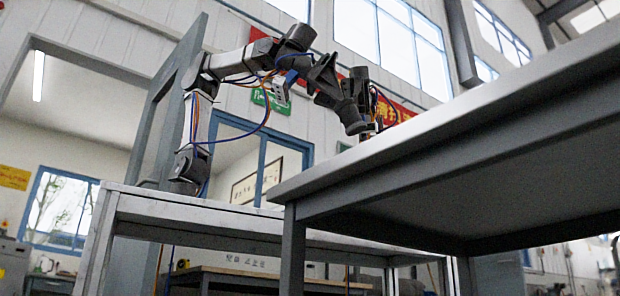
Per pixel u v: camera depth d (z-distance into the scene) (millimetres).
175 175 880
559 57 295
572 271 6122
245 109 2974
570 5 10362
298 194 603
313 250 1136
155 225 946
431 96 4997
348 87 938
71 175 4778
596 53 270
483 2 8073
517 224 748
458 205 632
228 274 1733
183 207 744
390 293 1203
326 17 4097
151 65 2595
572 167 472
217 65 1012
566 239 710
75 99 4048
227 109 2846
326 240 870
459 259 892
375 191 473
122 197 696
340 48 4047
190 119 928
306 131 3307
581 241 6923
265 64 954
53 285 3780
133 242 1591
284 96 870
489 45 7188
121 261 1669
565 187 542
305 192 592
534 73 311
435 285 3638
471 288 844
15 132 4470
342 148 3476
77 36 2323
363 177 499
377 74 4337
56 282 3810
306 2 4051
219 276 1703
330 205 540
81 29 2355
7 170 4272
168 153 1570
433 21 5904
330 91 827
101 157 5075
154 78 2447
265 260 2599
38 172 4531
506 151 344
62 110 4280
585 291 6210
